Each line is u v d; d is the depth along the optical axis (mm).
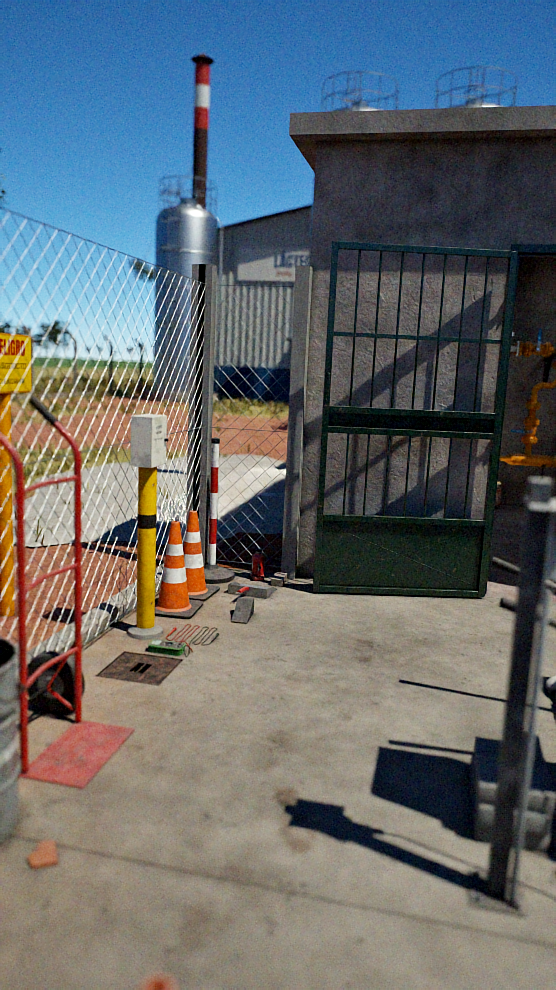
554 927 1831
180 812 2227
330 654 3517
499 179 4172
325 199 4403
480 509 4491
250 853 2055
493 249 4238
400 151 4266
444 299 4342
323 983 1632
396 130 4123
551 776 2528
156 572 4485
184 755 2551
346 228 4402
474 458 4450
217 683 3139
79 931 1747
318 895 1904
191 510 4674
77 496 2575
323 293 4494
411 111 4090
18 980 1602
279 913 1835
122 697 2967
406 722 2869
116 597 3979
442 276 4324
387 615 4119
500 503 7865
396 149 4269
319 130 4215
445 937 1782
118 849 2046
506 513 7381
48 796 2277
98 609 3767
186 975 1636
